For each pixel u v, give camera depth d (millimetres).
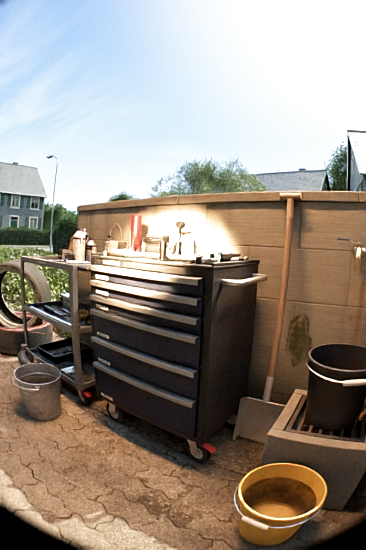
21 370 1293
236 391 1238
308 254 1263
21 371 1291
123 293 1178
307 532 533
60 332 2731
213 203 1528
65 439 1074
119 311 1193
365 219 1115
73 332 1387
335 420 753
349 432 803
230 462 1033
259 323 1389
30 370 1349
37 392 1154
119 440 1157
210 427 1040
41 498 630
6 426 1026
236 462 1031
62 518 560
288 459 746
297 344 1279
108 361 1246
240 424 1247
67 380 1466
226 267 1043
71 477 812
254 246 1407
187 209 1615
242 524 563
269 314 1362
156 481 884
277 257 1344
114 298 1216
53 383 1222
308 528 553
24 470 758
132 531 576
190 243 1605
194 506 743
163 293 1041
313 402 821
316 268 1242
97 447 1067
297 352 1277
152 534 574
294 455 736
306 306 1264
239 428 1245
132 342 1156
